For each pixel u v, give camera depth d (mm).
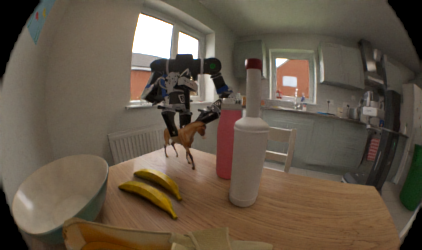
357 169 1043
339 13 539
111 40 557
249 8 1213
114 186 260
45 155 231
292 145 602
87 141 587
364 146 949
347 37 910
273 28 1658
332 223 136
